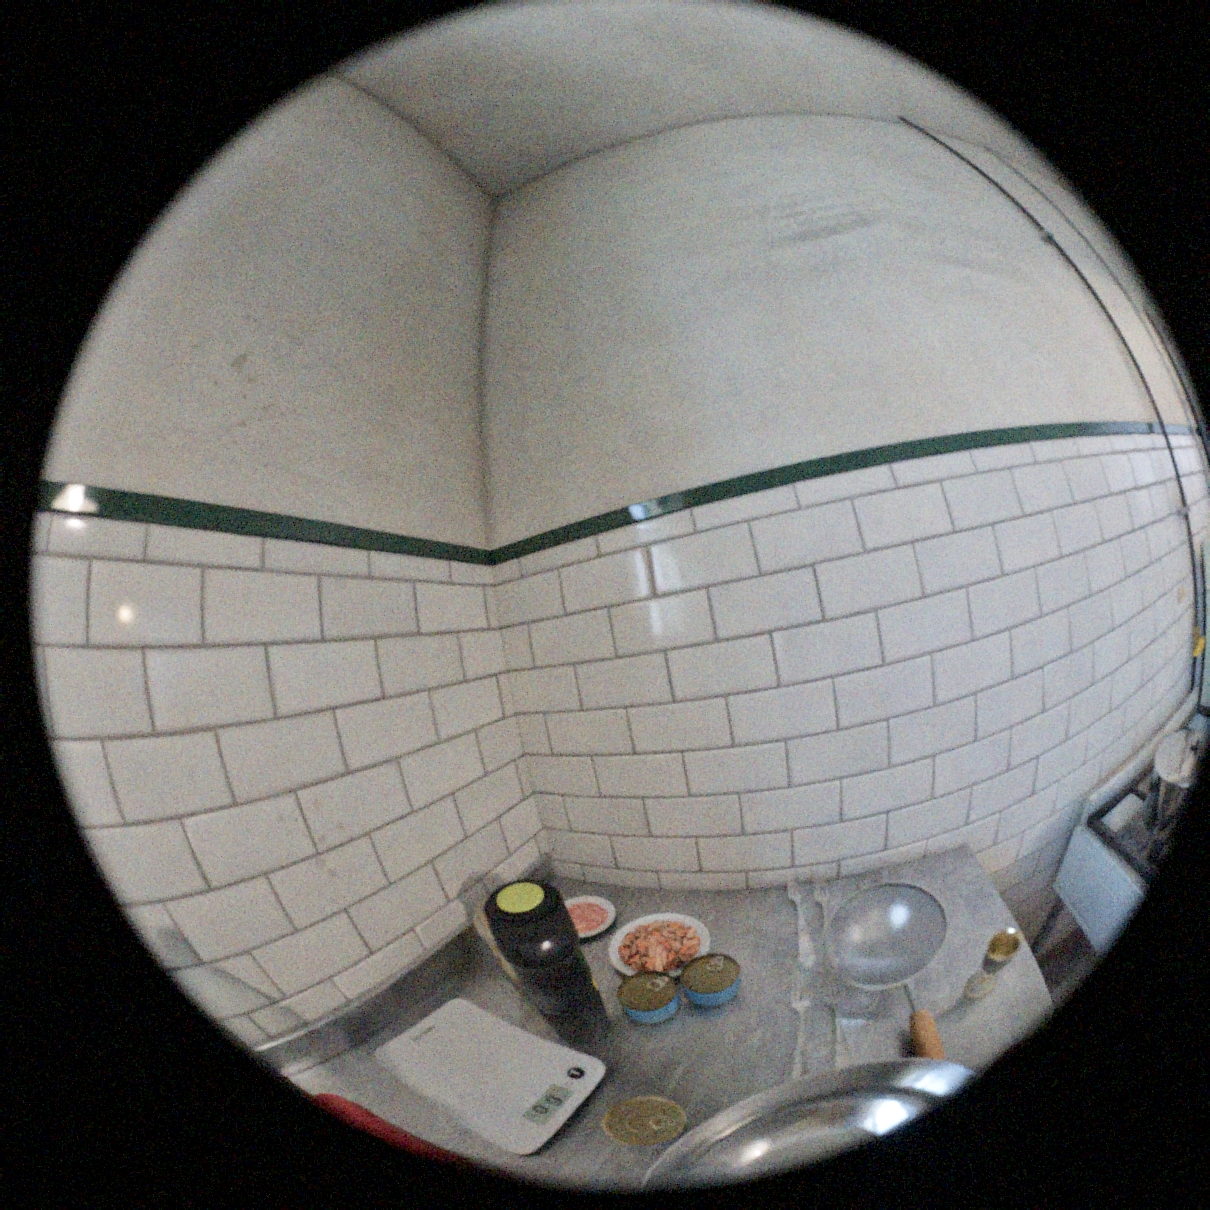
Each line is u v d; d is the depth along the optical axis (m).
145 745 0.089
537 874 0.518
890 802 0.395
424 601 0.485
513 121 0.444
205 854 0.105
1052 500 0.302
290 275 0.235
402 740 0.394
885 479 0.422
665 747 0.522
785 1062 0.113
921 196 0.316
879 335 0.415
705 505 0.516
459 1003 0.217
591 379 0.592
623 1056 0.162
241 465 0.234
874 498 0.429
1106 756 0.199
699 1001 0.230
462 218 0.624
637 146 0.594
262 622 0.253
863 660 0.430
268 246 0.172
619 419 0.570
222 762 0.171
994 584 0.354
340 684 0.333
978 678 0.359
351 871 0.256
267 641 0.256
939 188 0.281
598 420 0.583
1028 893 0.225
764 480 0.481
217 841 0.126
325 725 0.300
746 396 0.497
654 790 0.525
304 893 0.188
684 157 0.537
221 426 0.201
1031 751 0.300
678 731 0.517
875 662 0.423
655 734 0.529
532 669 0.610
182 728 0.138
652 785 0.527
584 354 0.601
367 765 0.336
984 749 0.342
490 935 0.274
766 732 0.472
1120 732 0.185
